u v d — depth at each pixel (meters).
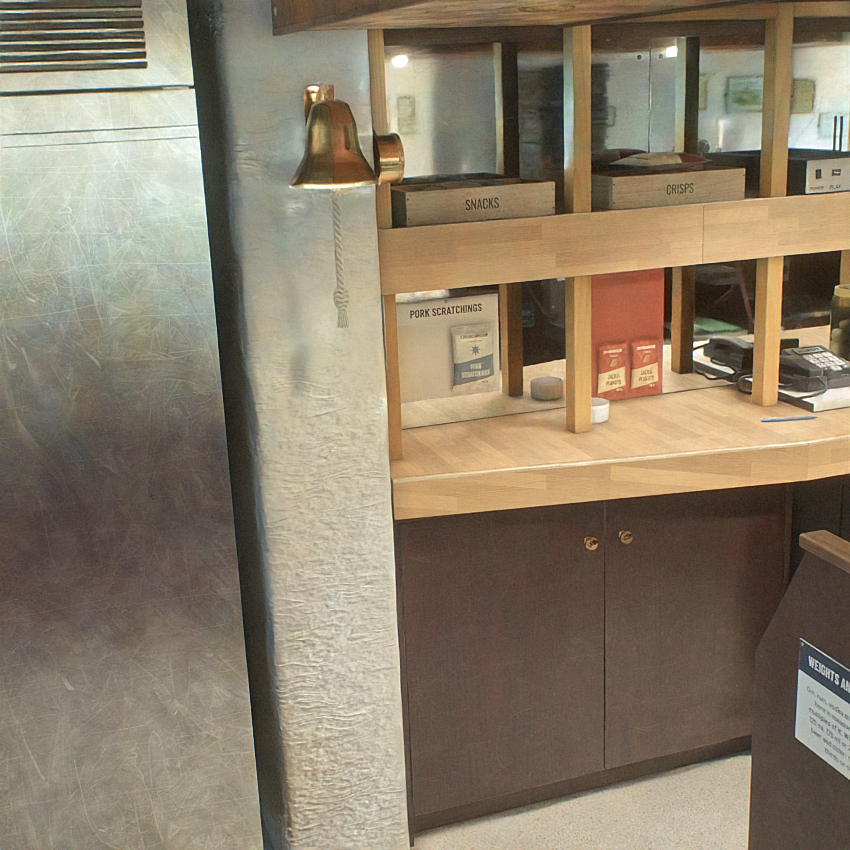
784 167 2.896
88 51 2.075
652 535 2.919
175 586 2.368
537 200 2.718
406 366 2.932
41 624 2.296
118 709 2.392
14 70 2.040
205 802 2.510
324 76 2.314
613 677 2.986
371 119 2.380
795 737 1.631
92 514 2.276
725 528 2.988
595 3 1.786
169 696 2.422
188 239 2.209
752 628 3.098
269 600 2.571
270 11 2.250
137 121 2.127
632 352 3.126
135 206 2.162
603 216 2.749
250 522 2.660
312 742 2.668
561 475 2.666
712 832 2.917
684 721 3.098
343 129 2.178
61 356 2.184
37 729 2.346
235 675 2.460
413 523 2.691
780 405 3.058
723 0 1.837
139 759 2.435
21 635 2.288
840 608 1.501
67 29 2.055
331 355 2.457
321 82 2.314
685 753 3.191
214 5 2.276
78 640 2.329
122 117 2.117
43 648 2.309
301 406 2.462
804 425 2.878
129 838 2.471
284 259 2.374
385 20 2.029
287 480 2.495
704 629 3.045
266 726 2.785
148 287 2.206
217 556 2.382
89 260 2.159
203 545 2.367
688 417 2.985
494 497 2.653
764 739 1.705
